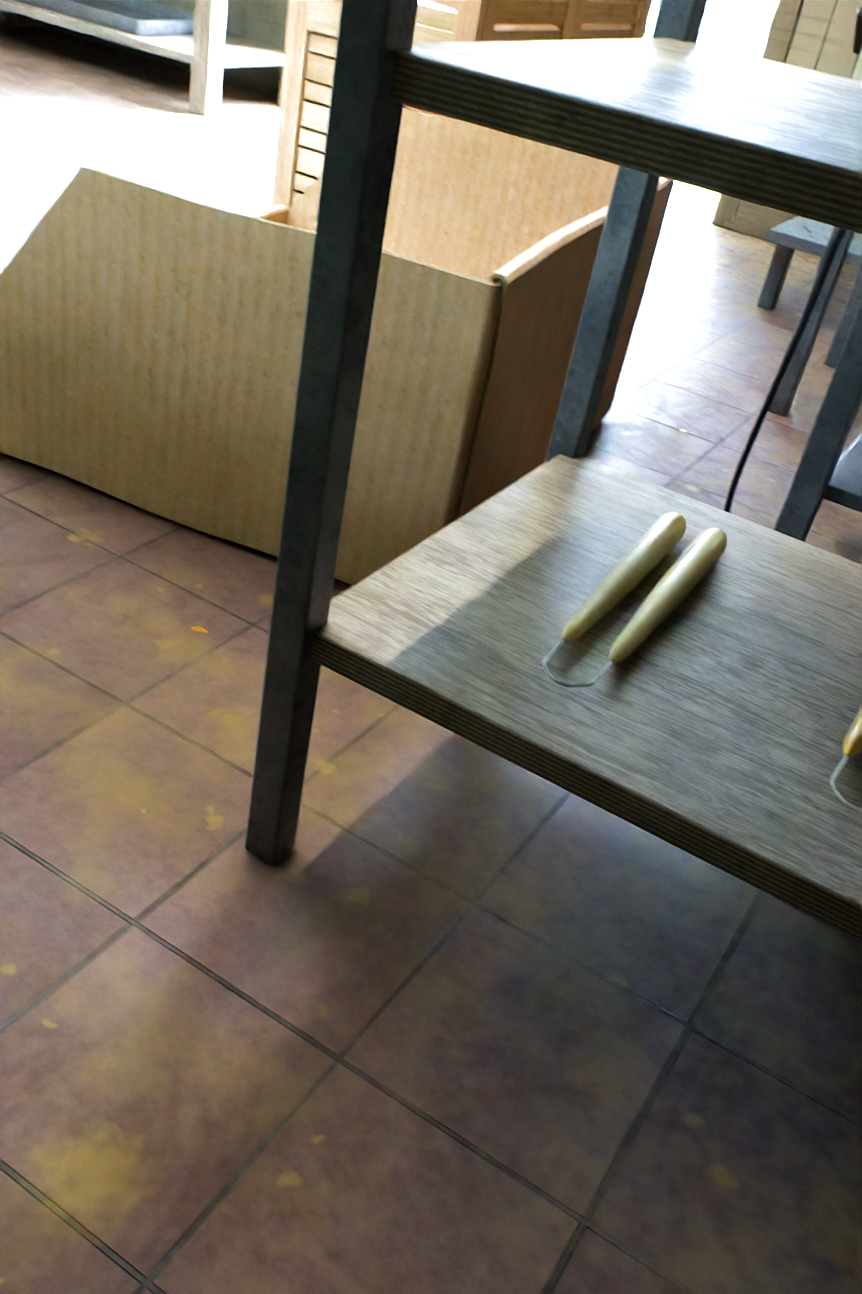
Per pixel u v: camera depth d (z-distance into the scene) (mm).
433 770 848
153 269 966
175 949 676
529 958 713
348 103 497
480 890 755
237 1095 604
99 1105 587
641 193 800
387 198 529
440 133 1423
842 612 771
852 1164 629
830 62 2318
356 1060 633
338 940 701
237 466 1024
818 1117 650
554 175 1390
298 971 677
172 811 770
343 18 483
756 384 1696
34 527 1041
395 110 505
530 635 685
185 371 999
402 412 932
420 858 770
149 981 654
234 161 2334
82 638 914
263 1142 584
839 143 467
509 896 755
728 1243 579
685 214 2607
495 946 717
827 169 419
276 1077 616
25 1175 551
